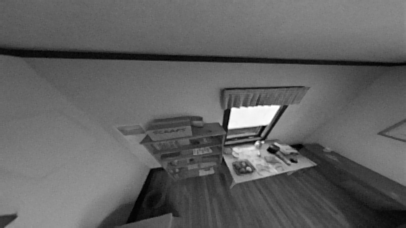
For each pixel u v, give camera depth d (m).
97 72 0.657
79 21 0.303
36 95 0.580
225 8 0.256
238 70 0.836
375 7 0.259
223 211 1.248
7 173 0.459
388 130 1.242
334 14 0.285
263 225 1.123
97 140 0.892
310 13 0.280
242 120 1.331
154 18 0.293
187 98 0.924
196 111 1.052
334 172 1.503
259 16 0.290
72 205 0.663
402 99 1.139
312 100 1.315
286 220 1.161
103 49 0.564
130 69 0.681
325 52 0.686
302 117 1.561
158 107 0.928
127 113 0.907
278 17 0.296
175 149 1.041
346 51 0.668
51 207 0.573
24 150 0.513
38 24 0.316
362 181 1.243
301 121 1.641
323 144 1.924
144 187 1.452
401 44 0.544
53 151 0.614
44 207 0.549
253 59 0.779
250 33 0.394
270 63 0.844
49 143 0.603
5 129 0.471
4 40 0.430
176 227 0.974
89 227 0.738
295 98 1.107
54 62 0.584
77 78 0.657
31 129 0.545
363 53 0.726
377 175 1.304
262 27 0.351
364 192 1.243
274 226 1.114
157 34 0.393
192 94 0.905
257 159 1.397
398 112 1.172
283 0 0.233
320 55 0.770
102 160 0.910
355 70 1.099
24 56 0.540
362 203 1.269
